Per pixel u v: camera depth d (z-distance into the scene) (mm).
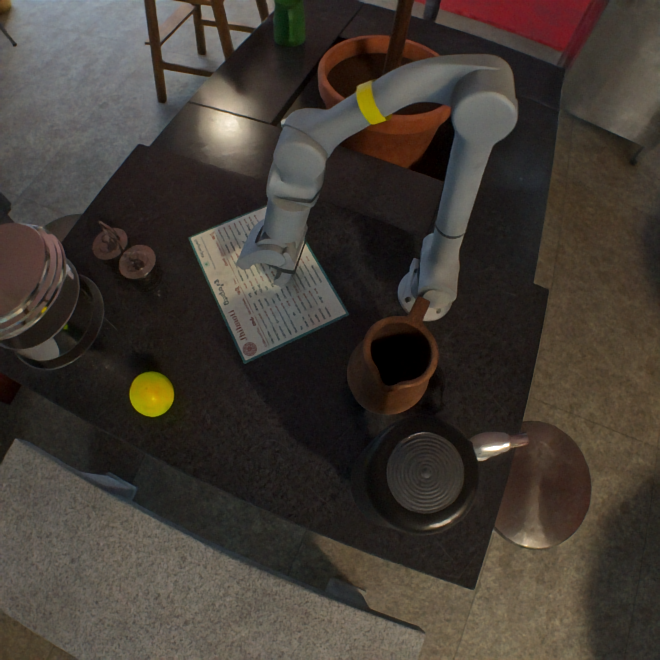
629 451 1468
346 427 723
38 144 1879
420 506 408
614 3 1447
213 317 784
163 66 1816
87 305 644
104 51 2181
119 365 737
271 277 820
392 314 807
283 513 663
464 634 1212
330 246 855
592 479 1423
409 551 650
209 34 2266
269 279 818
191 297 796
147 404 650
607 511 1379
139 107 1996
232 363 753
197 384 734
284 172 528
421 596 1255
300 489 679
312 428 719
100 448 1368
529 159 1391
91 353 681
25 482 902
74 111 1976
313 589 884
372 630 838
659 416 1528
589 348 1624
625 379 1581
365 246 860
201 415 715
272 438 708
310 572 1268
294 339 776
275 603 849
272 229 651
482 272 855
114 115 1969
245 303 797
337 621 842
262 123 1371
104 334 699
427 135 1420
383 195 1277
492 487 695
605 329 1662
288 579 887
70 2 2394
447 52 1607
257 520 1321
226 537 1293
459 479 420
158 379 668
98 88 2050
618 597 1265
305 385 746
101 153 1866
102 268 809
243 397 731
